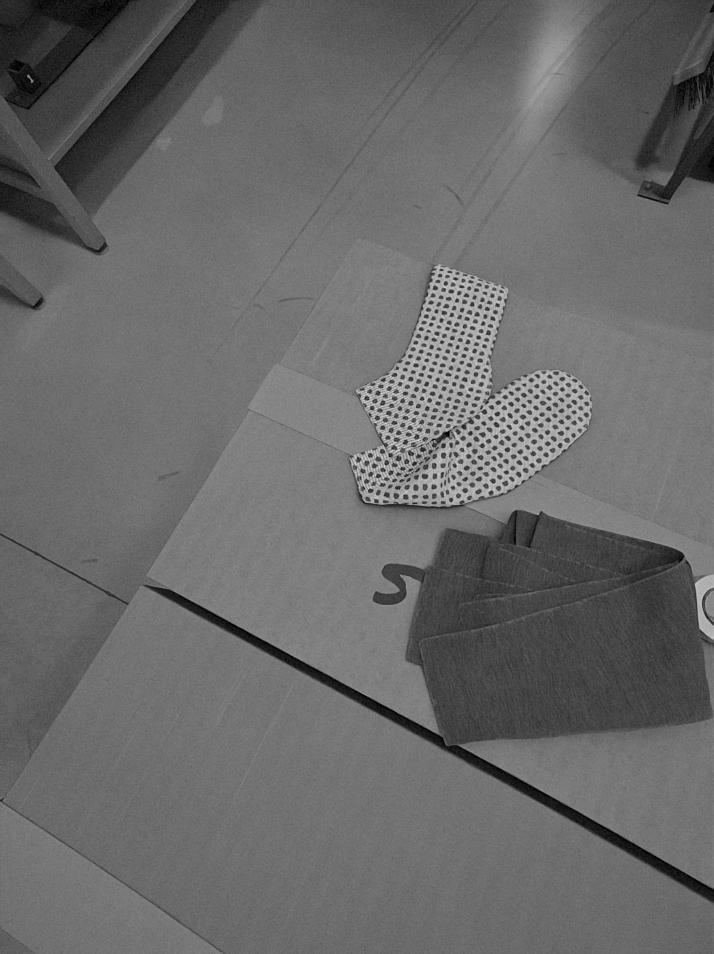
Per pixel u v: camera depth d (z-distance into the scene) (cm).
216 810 28.1
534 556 30.4
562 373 36.1
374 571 32.2
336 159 144.6
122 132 151.3
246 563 32.7
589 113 145.8
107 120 153.1
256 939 26.2
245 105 153.2
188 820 28.0
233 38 162.9
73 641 103.1
